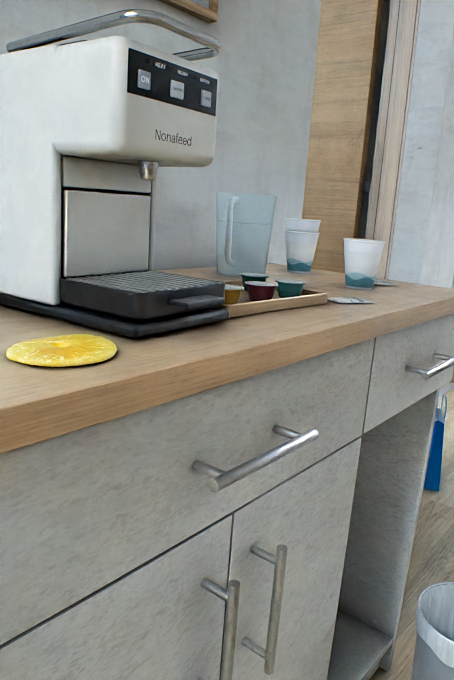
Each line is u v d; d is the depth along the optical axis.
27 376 0.397
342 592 1.334
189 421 0.499
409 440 1.172
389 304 0.834
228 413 0.542
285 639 0.753
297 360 0.594
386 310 0.779
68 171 0.548
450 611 1.151
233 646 0.554
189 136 0.555
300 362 0.630
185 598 0.549
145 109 0.501
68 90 0.506
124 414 0.414
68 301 0.560
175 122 0.535
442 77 2.021
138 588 0.490
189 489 0.519
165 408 0.471
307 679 0.847
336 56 2.256
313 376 0.660
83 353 0.437
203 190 1.142
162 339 0.530
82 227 0.573
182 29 0.495
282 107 1.289
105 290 0.526
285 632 0.748
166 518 0.501
